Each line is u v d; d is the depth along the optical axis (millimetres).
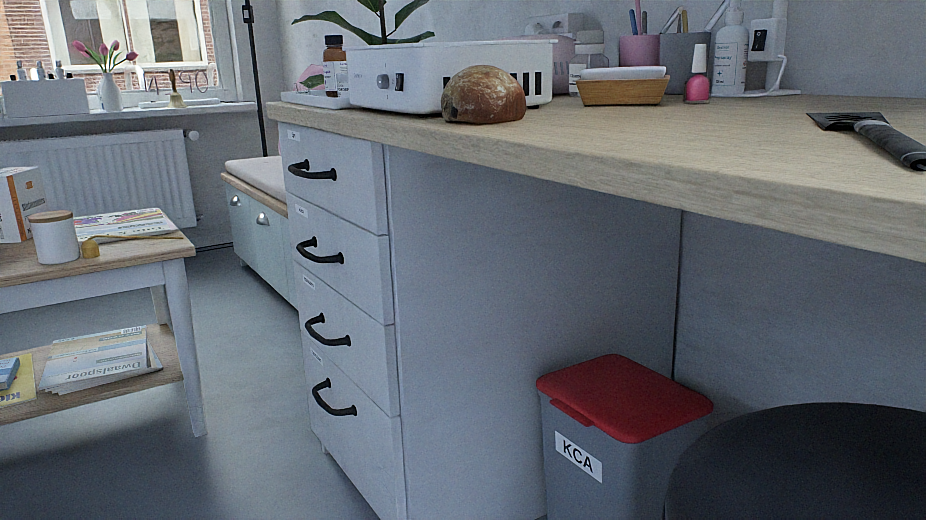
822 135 586
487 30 1746
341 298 1166
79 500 1382
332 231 1144
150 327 1834
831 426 586
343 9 2502
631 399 1051
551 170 582
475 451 1162
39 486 1433
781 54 1017
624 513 1010
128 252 1432
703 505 500
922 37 904
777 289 1157
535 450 1236
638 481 993
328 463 1476
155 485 1421
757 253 1177
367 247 1022
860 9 964
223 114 3148
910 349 988
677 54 1100
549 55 920
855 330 1053
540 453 1244
